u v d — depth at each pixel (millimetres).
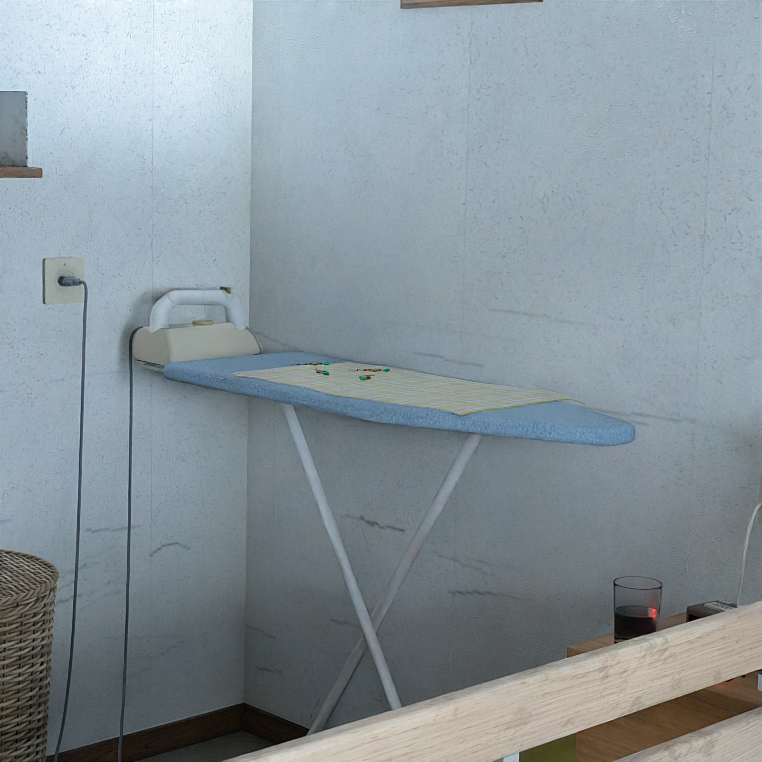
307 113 3396
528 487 3049
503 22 3000
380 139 3250
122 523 3423
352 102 3298
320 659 3508
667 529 2831
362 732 1510
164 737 3550
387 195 3249
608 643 2500
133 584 3461
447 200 3135
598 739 2467
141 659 3499
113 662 3450
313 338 3440
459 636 3208
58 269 3236
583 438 2589
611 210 2860
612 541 2918
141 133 3340
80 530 3355
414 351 3231
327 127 3357
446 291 3157
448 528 3205
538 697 1673
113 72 3278
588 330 2918
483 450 3122
